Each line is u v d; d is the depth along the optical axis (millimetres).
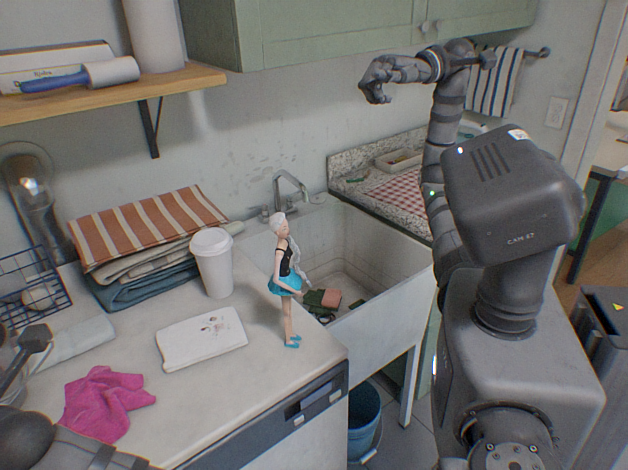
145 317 919
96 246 914
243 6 891
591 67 1463
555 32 1531
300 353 818
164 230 966
